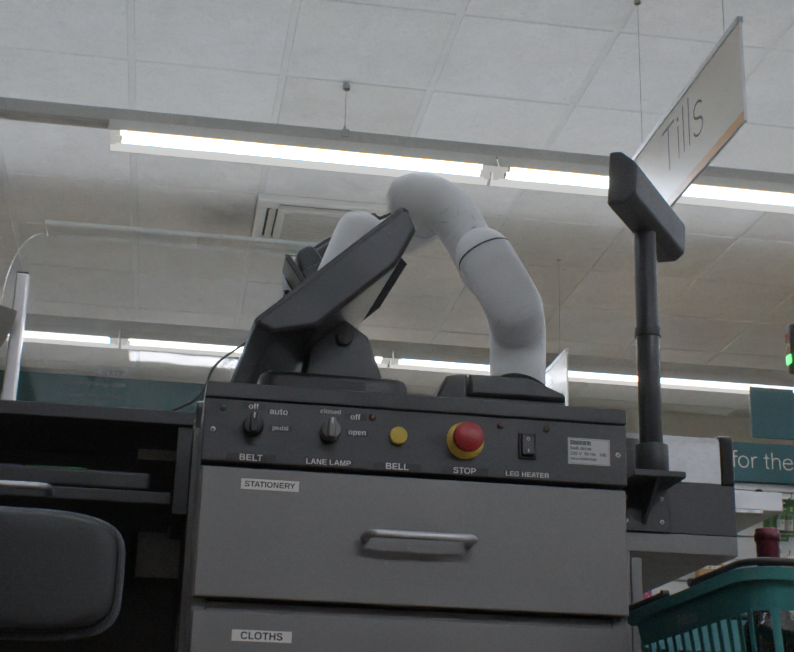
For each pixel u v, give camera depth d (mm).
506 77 5731
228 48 5567
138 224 7263
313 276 1870
